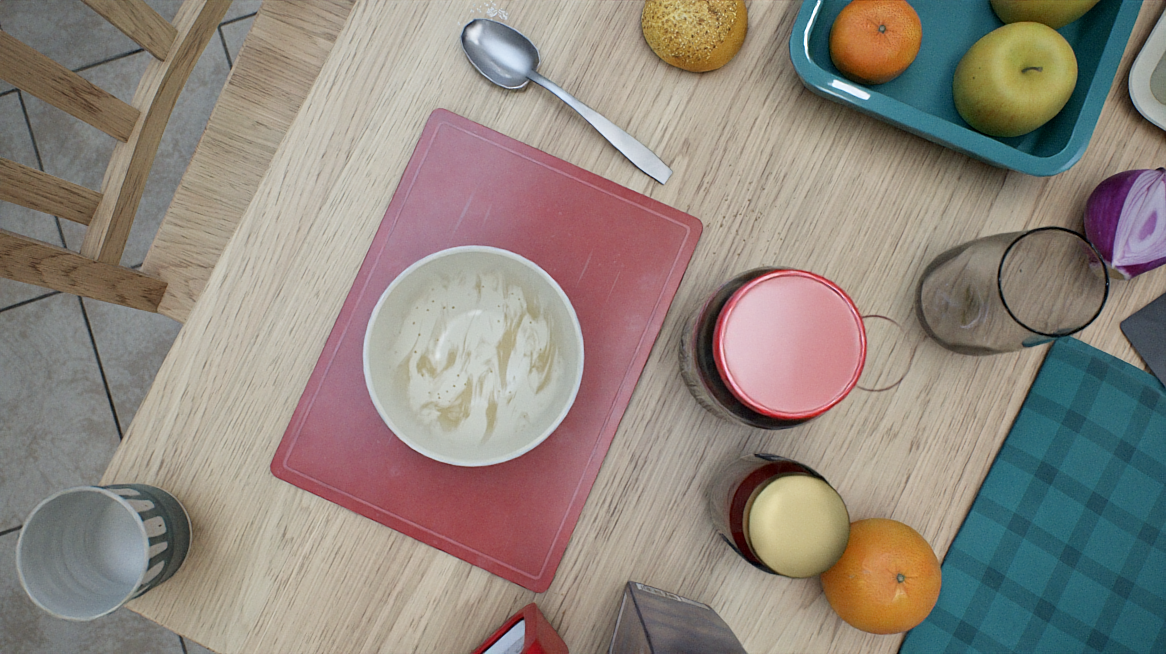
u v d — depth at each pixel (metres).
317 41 0.981
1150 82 0.671
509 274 0.625
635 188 0.672
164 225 0.966
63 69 0.745
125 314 1.414
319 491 0.650
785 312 0.530
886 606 0.581
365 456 0.651
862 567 0.588
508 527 0.648
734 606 0.651
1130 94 0.665
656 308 0.660
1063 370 0.658
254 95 0.976
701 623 0.570
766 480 0.557
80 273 0.822
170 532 0.592
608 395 0.655
